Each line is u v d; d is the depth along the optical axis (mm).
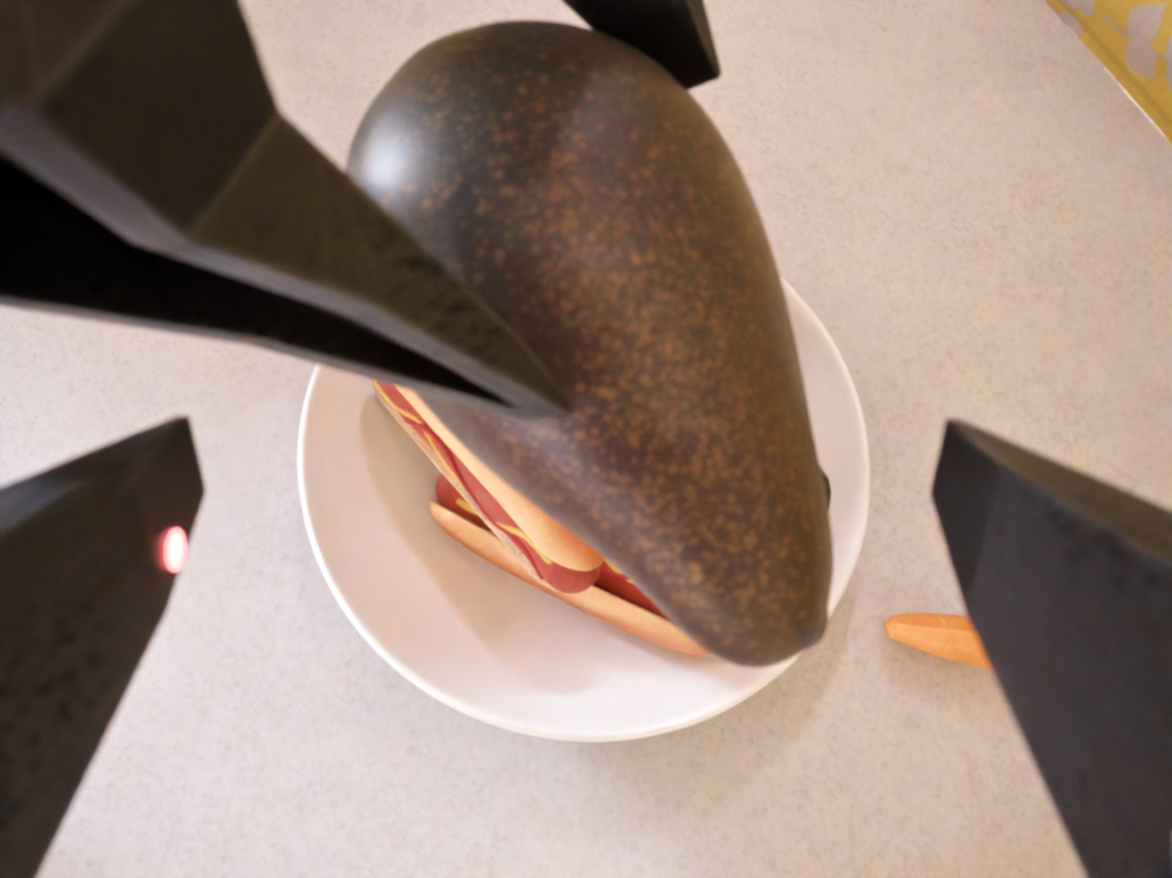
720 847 408
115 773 397
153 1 64
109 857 385
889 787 423
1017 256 528
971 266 523
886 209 531
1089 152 559
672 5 150
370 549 416
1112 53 575
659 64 161
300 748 407
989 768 430
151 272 110
